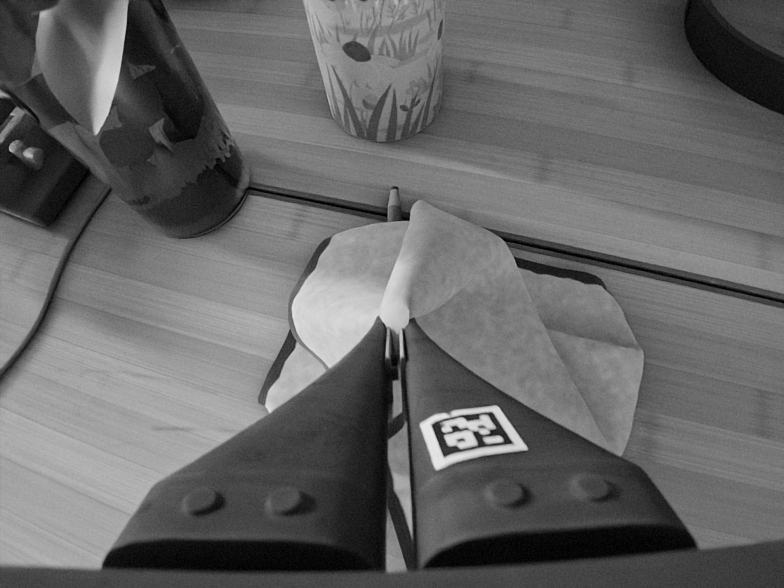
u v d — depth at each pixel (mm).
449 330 188
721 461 169
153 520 56
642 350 180
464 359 183
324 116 253
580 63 252
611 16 266
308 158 243
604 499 55
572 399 168
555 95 245
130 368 207
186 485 62
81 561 176
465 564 53
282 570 54
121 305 219
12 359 211
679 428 176
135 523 56
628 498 55
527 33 265
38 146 244
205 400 198
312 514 56
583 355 180
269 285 216
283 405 84
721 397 178
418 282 142
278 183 238
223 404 196
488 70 256
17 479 191
